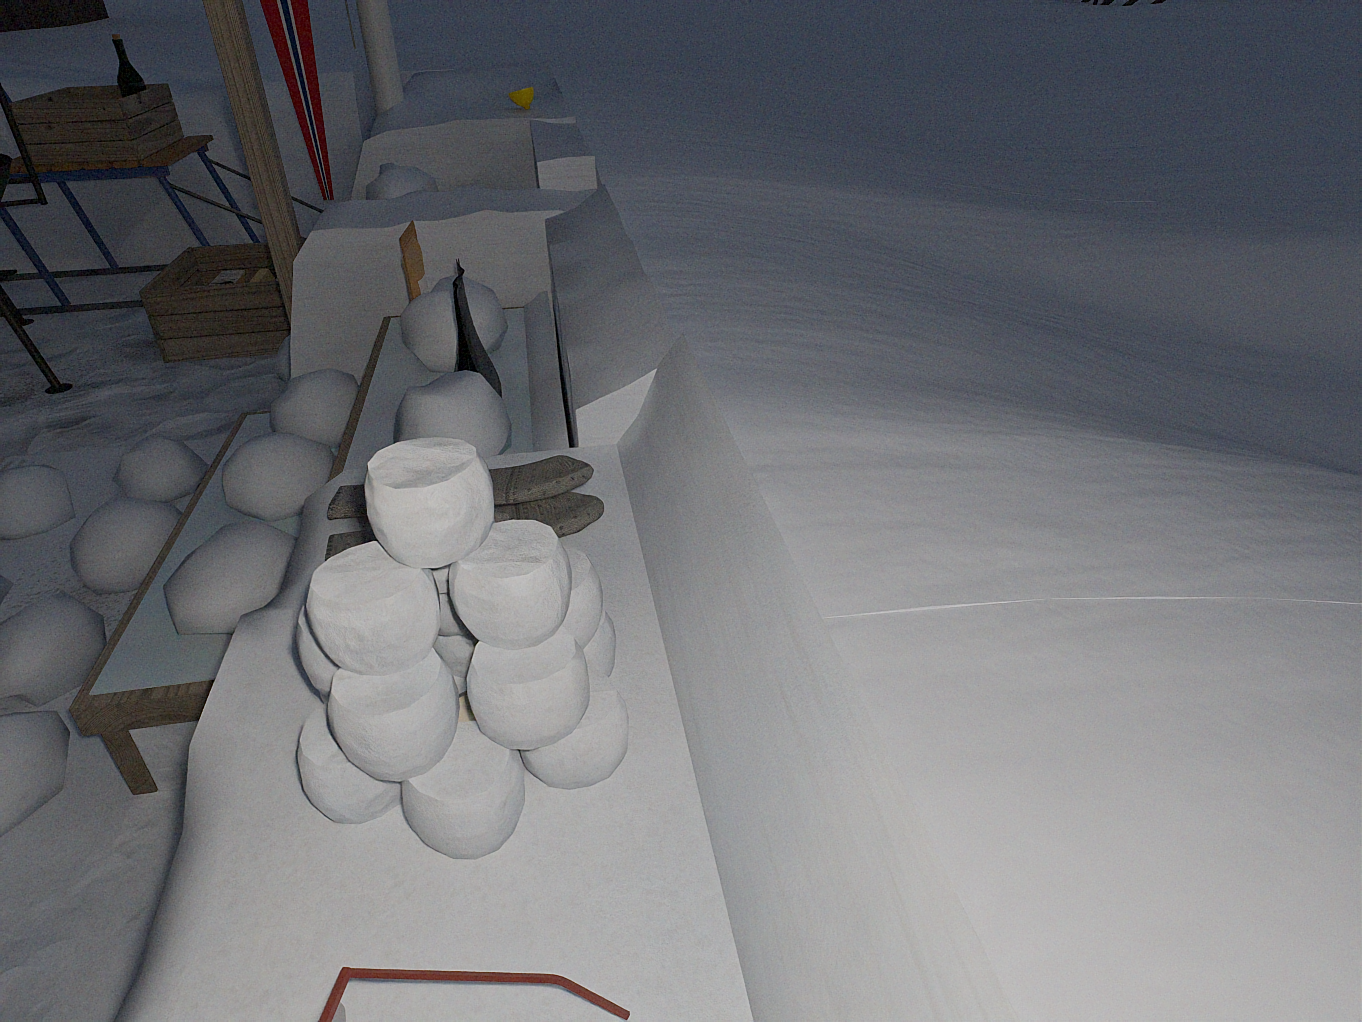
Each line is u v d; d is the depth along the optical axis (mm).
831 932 403
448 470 474
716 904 478
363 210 1654
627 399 914
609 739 530
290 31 2312
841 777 430
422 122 2210
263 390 2159
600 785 549
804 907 427
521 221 1590
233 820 533
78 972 909
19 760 1064
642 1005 433
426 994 439
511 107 2301
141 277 2976
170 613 1103
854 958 383
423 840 501
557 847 511
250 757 573
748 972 442
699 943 459
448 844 490
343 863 504
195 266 2574
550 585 489
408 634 474
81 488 1765
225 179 3043
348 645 469
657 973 446
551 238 1463
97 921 957
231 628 1078
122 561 1437
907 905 366
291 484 1332
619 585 725
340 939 465
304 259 1559
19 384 2217
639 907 478
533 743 502
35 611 1279
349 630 464
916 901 364
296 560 820
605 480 873
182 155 2602
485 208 1584
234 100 1476
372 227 1555
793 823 455
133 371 2275
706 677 595
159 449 1709
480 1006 434
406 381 1362
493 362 1421
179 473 1700
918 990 345
